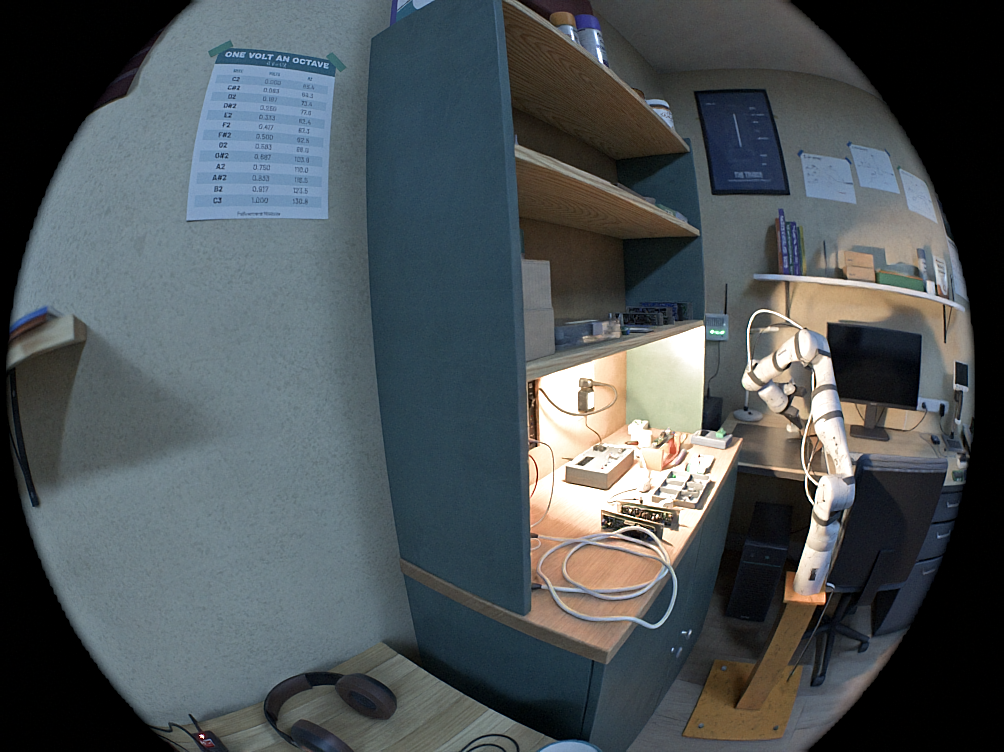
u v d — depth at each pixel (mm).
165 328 419
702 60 1468
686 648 1100
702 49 1356
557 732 567
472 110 460
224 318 482
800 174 1433
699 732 900
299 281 561
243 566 512
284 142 502
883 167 1072
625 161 1222
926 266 982
